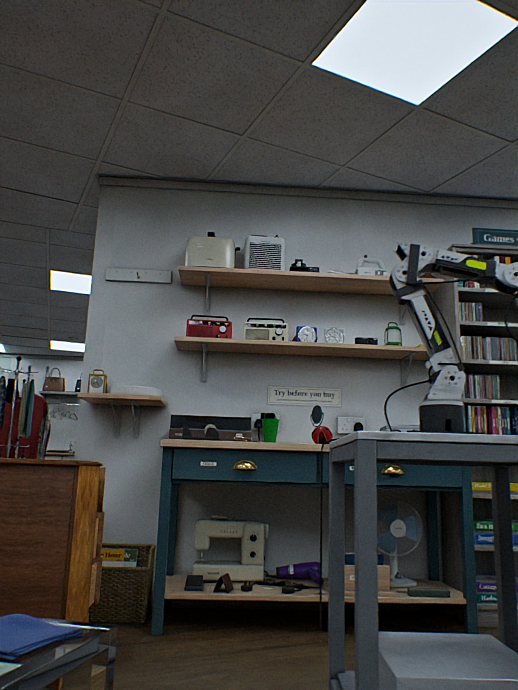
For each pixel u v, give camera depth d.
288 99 2.598
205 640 2.317
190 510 2.970
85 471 1.980
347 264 3.313
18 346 8.203
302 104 2.628
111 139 2.958
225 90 2.541
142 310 3.180
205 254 3.041
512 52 2.263
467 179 3.241
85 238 4.242
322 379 3.160
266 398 3.118
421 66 2.354
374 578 0.996
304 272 3.011
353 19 2.121
